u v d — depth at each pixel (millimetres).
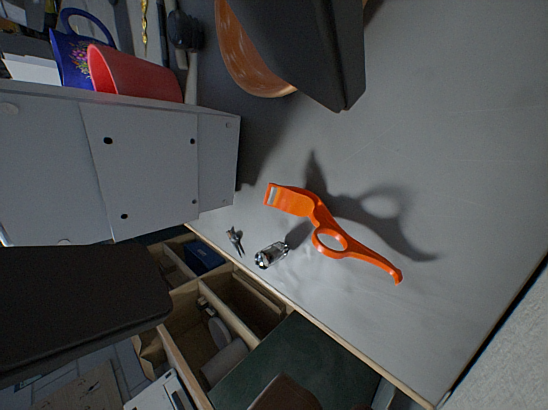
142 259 73
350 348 217
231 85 245
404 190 147
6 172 114
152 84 283
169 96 307
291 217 230
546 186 103
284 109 201
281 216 241
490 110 110
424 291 154
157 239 2209
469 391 141
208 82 275
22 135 112
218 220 349
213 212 354
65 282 52
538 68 97
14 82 161
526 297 122
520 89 102
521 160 107
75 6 661
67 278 53
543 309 103
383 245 167
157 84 289
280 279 271
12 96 105
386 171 152
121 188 152
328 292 219
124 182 152
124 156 145
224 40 201
